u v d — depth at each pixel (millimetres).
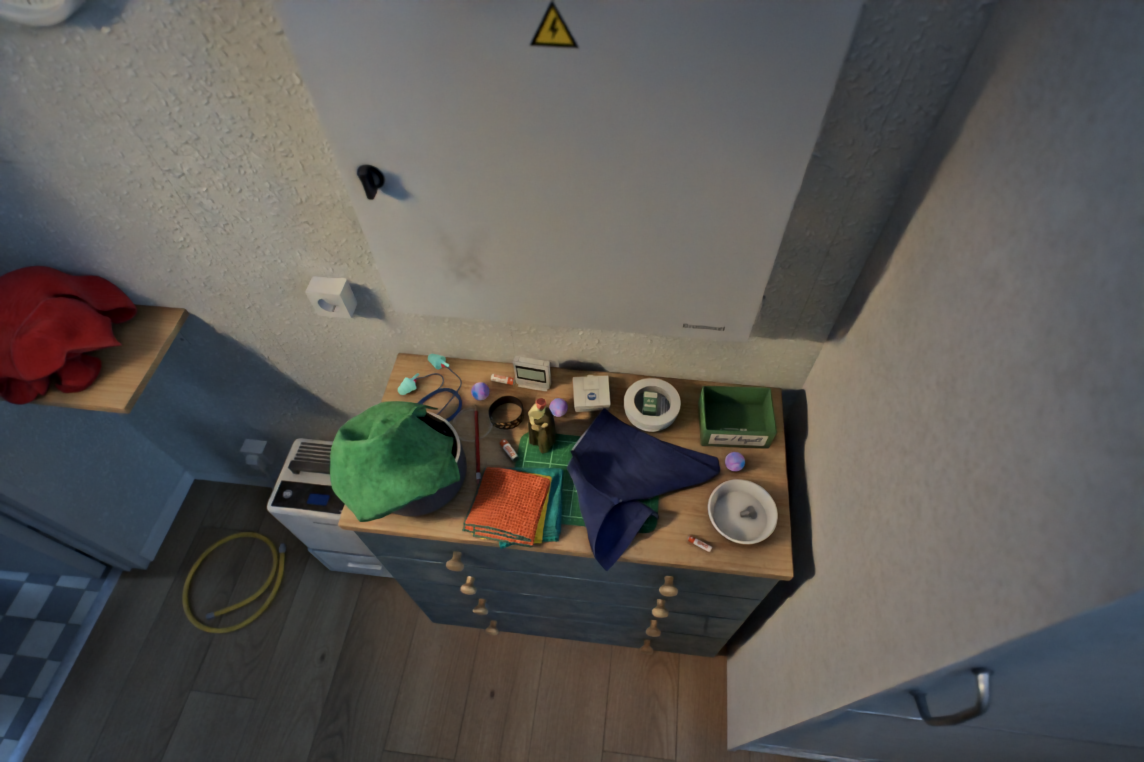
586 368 1310
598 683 1745
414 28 609
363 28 615
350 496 1021
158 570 1933
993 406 598
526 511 1085
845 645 910
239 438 1808
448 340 1285
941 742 1167
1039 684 709
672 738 1670
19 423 1487
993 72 656
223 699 1733
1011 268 591
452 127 696
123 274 1232
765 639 1369
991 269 624
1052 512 503
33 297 1129
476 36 608
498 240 830
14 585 1912
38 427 1536
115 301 1237
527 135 693
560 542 1089
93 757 1659
